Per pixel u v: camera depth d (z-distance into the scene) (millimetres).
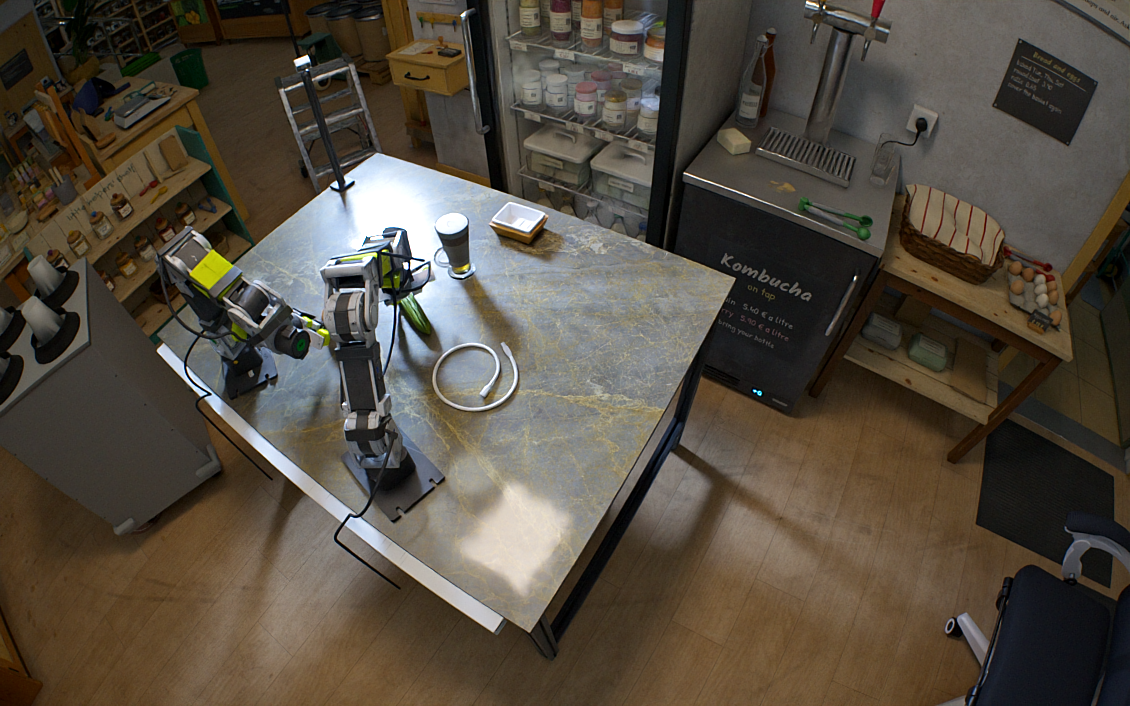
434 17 2177
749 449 1879
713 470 1833
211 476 1785
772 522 1699
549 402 1037
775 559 1616
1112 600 1289
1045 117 1138
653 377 1068
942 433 1870
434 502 909
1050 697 807
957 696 1238
